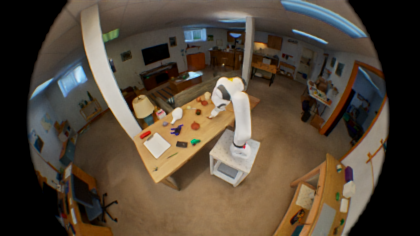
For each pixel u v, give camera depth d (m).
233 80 0.635
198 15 1.875
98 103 2.554
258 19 1.838
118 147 1.818
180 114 1.269
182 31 3.735
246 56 2.495
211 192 1.277
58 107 1.065
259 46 5.030
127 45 2.515
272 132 2.018
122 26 1.138
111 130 2.209
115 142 1.915
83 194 0.424
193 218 0.991
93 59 0.470
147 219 0.895
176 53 4.183
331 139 1.571
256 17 1.683
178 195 1.239
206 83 1.927
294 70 4.056
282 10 0.810
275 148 1.725
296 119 2.256
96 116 2.641
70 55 0.590
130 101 2.530
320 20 0.449
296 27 1.391
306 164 1.342
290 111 2.511
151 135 1.127
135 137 1.123
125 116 0.986
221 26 4.217
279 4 0.654
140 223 0.817
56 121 0.927
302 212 0.559
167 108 1.754
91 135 2.033
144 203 1.078
